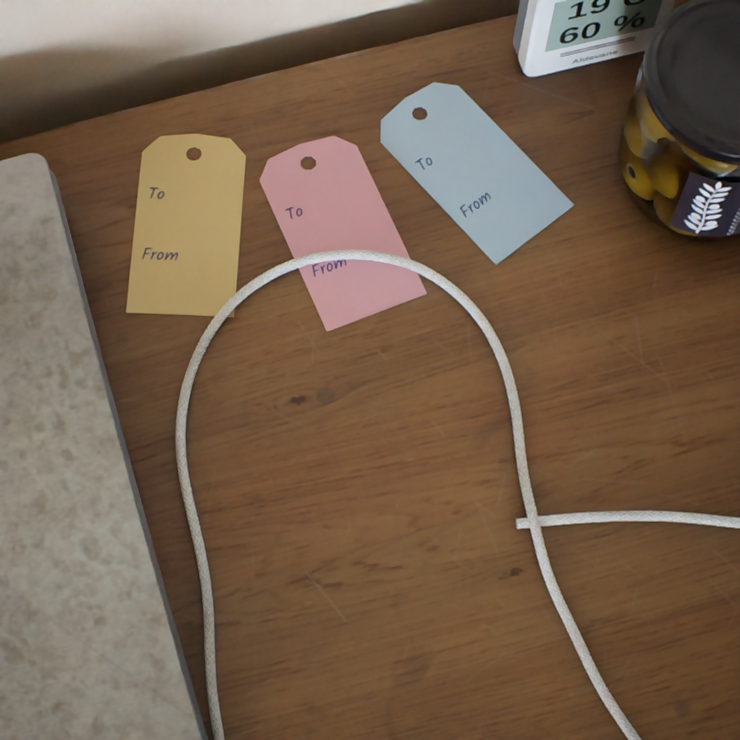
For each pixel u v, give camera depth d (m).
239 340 0.838
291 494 0.811
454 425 0.826
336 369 0.834
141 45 0.874
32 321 0.790
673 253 0.861
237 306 0.845
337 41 0.926
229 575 0.797
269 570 0.798
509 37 0.904
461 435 0.824
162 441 0.819
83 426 0.773
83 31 0.848
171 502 0.808
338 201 0.865
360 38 0.930
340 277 0.851
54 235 0.806
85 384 0.780
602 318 0.847
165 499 0.809
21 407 0.775
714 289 0.855
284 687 0.779
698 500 0.815
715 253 0.862
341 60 0.896
